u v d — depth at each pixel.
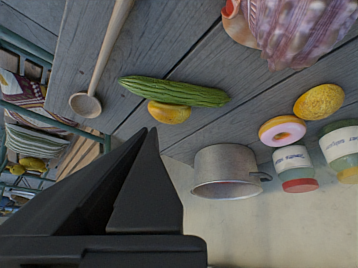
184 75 0.269
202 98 0.267
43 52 0.501
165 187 0.057
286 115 0.336
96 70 0.241
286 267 0.422
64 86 0.295
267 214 0.503
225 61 0.246
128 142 0.090
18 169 1.216
